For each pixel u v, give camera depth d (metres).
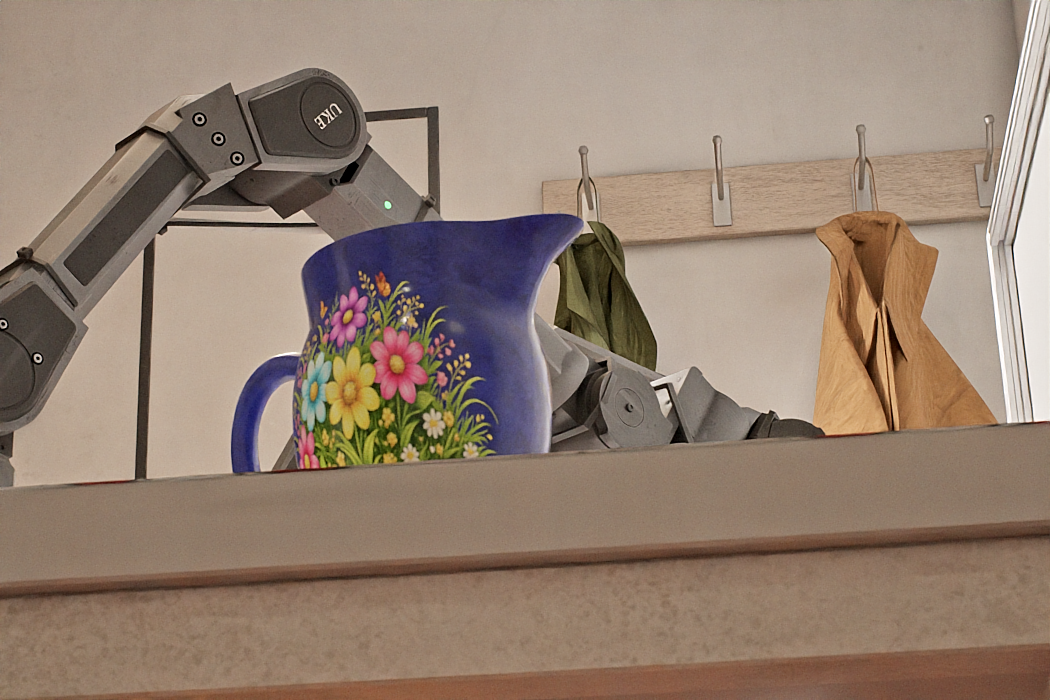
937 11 2.714
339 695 0.683
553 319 2.623
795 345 2.574
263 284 2.687
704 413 1.422
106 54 2.837
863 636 0.656
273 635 0.679
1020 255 1.895
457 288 0.804
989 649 0.650
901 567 0.662
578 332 2.506
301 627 0.679
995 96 2.662
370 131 2.748
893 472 0.663
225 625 0.682
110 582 0.685
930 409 2.451
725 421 1.425
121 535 0.687
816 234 2.501
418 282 0.802
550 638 0.668
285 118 1.221
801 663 0.657
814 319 2.583
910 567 0.662
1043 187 1.726
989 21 2.700
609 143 2.701
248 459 0.863
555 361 1.339
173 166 1.180
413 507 0.678
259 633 0.680
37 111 2.817
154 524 0.687
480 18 2.789
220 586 0.688
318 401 0.796
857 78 2.693
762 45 2.726
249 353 2.655
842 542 0.663
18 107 2.823
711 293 2.611
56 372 1.069
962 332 2.554
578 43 2.759
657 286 2.623
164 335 2.678
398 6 2.810
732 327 2.592
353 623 0.677
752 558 0.669
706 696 0.873
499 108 2.738
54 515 0.693
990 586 0.656
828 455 0.667
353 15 2.813
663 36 2.748
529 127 2.723
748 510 0.664
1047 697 0.894
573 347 1.356
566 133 2.714
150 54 2.829
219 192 1.268
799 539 0.660
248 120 1.205
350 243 0.813
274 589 0.685
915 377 2.439
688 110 2.705
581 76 2.741
